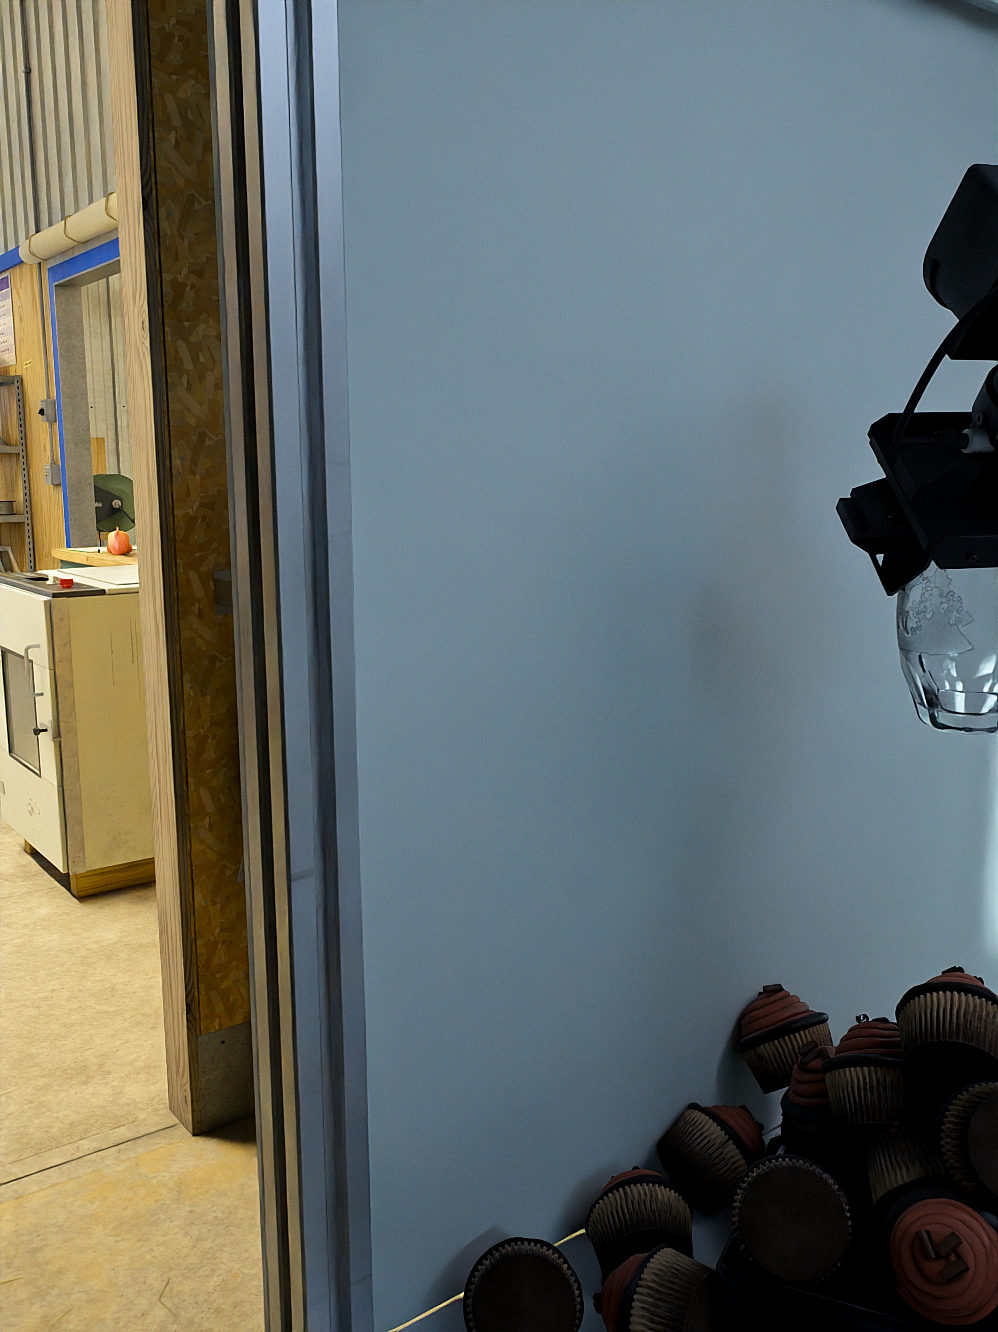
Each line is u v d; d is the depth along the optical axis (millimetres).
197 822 2210
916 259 846
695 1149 760
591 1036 744
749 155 729
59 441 6843
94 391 8371
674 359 713
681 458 727
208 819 2222
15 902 3513
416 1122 666
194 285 2073
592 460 683
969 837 994
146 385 2071
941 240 554
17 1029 2727
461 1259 701
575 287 659
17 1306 1833
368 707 611
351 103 561
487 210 616
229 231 524
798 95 749
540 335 648
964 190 538
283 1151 596
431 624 628
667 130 686
